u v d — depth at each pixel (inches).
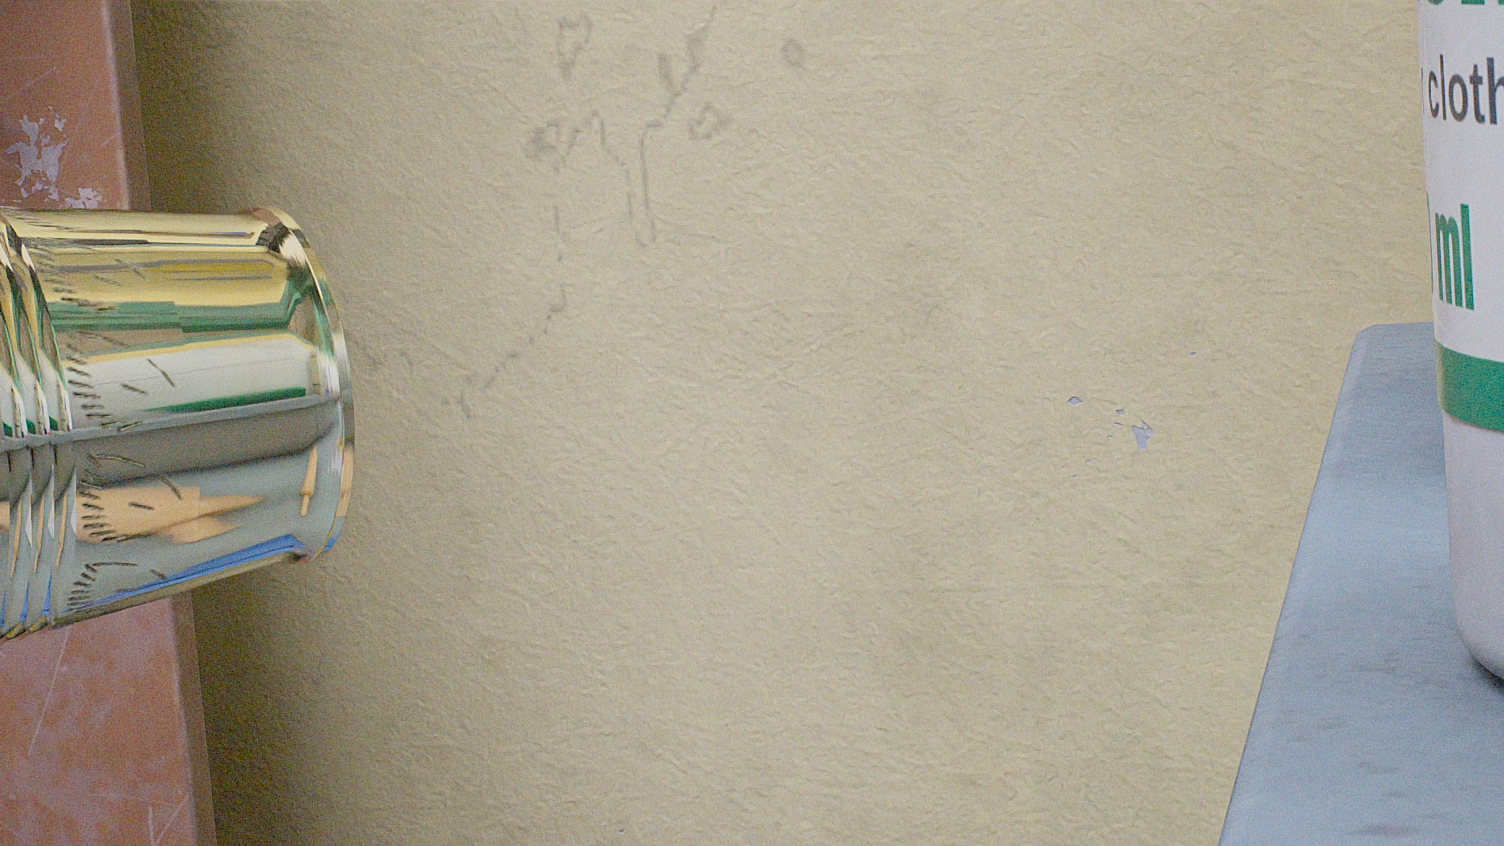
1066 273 60.68
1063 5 60.00
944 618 62.00
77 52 55.32
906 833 62.72
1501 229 13.67
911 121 60.80
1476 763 13.30
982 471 61.48
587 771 63.70
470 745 64.05
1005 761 62.18
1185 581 61.08
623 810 63.68
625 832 63.73
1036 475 61.30
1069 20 60.02
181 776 56.73
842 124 61.03
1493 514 14.00
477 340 62.88
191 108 63.25
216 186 63.38
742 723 63.00
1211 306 60.28
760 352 61.92
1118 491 61.07
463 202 62.55
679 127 61.59
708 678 63.00
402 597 63.88
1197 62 59.71
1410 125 59.19
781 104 61.19
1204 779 61.54
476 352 62.92
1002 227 60.77
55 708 57.38
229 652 64.68
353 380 63.44
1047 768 62.05
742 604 62.67
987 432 61.36
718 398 62.19
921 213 61.00
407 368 63.21
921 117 60.75
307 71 62.74
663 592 62.92
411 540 63.68
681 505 62.61
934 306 61.20
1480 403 13.95
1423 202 59.34
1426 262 59.48
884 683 62.39
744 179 61.51
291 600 64.30
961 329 61.17
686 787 63.38
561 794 63.86
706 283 61.92
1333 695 14.49
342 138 62.80
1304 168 59.63
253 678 64.67
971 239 60.90
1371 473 19.23
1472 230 13.85
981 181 60.72
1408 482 18.89
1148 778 61.73
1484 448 14.00
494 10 61.91
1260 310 60.13
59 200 55.86
